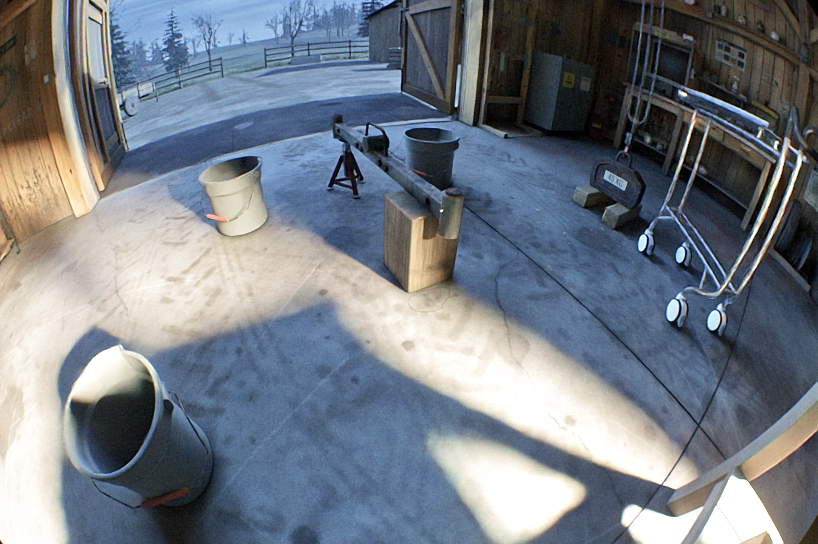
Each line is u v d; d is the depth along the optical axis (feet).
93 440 1.352
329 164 6.893
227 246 4.423
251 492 1.911
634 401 2.527
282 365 2.923
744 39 3.850
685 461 1.848
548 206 5.678
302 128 9.486
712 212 6.698
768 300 3.553
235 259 4.184
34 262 3.915
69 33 3.119
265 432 2.357
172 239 4.568
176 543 1.367
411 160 5.669
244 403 2.551
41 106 3.432
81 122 4.970
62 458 1.464
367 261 4.220
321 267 4.100
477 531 1.766
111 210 5.572
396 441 2.392
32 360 2.196
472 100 9.548
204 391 2.581
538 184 6.471
